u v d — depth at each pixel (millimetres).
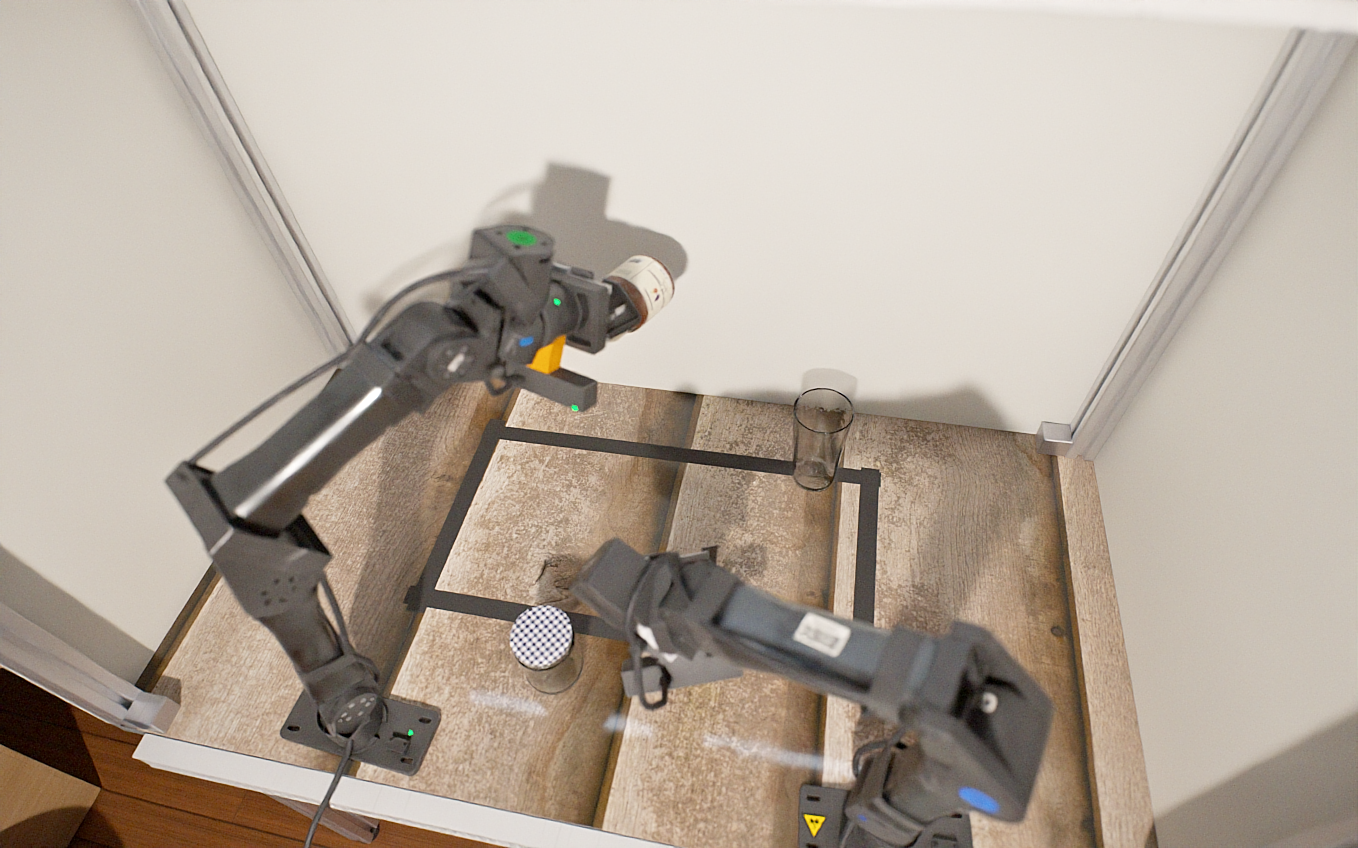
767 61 828
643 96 887
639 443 1226
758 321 1129
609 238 1061
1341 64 684
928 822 715
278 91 979
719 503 1148
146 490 992
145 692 970
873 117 854
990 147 855
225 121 992
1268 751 679
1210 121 787
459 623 1046
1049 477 1152
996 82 799
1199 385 881
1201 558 832
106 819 1652
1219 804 741
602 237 1062
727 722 948
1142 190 859
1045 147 842
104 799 1678
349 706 853
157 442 1000
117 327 920
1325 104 707
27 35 767
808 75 831
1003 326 1048
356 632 1045
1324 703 617
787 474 1175
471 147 989
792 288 1068
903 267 1004
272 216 1100
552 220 1056
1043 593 1036
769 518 1128
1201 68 749
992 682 585
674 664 724
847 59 810
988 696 563
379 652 1025
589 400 792
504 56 882
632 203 1008
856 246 992
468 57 892
